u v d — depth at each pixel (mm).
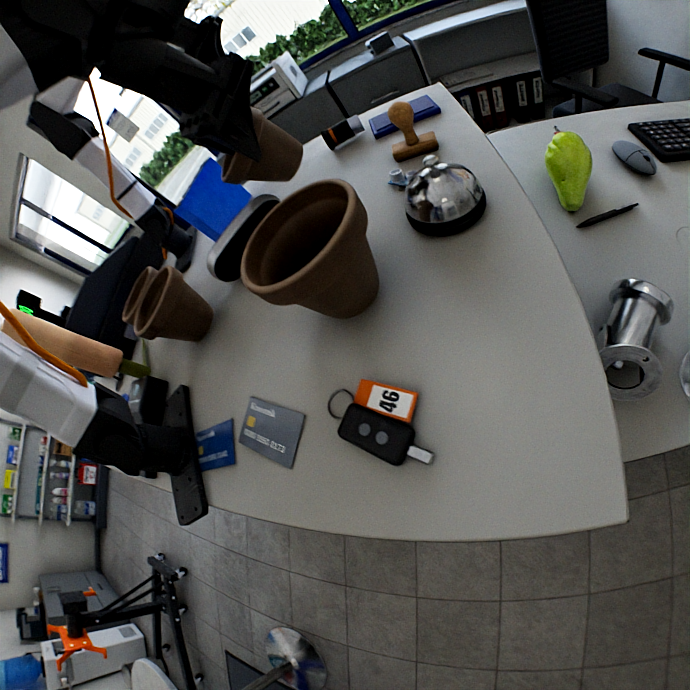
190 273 525
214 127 204
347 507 203
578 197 310
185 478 298
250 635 1070
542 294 183
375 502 194
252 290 189
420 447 194
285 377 280
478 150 260
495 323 196
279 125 1252
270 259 235
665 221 253
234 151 270
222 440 296
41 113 195
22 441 1773
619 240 291
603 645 444
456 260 229
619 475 121
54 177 1413
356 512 198
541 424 158
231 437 290
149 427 281
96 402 230
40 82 83
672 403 207
